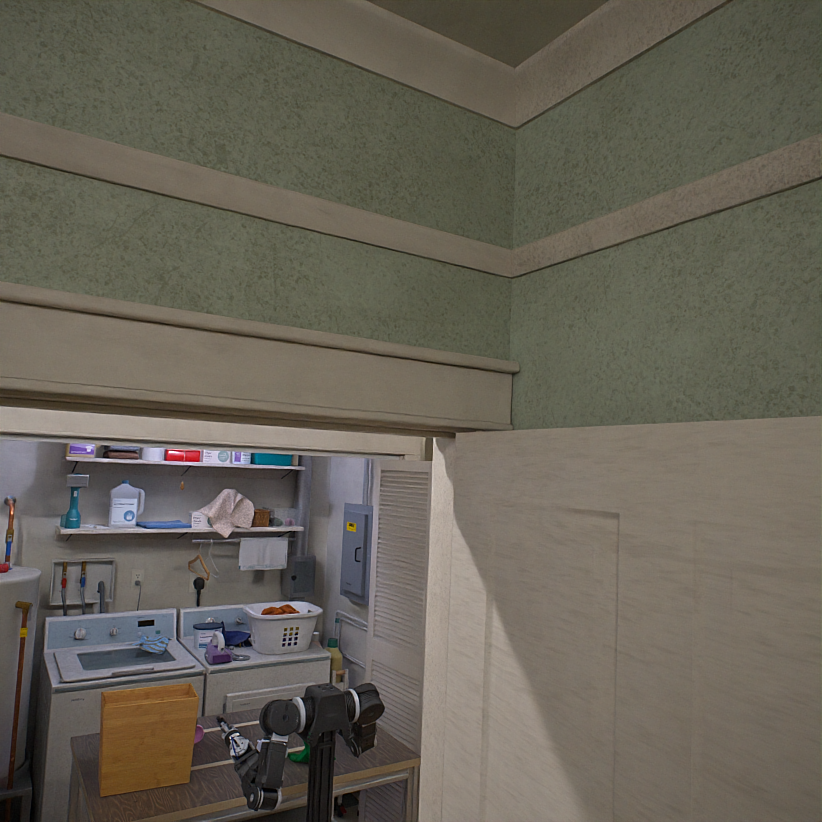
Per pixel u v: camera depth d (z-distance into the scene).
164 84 0.963
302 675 3.673
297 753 2.747
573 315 1.147
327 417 1.074
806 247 0.824
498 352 1.267
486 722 1.064
